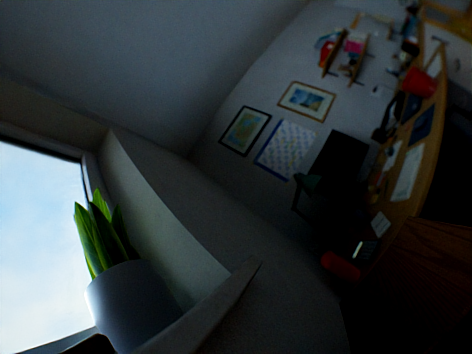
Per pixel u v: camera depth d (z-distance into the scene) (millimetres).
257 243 555
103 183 577
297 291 342
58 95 532
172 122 1433
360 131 1105
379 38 1094
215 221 517
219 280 287
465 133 297
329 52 1131
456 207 420
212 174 1635
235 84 1781
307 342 170
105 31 562
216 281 289
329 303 349
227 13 1057
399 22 956
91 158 633
